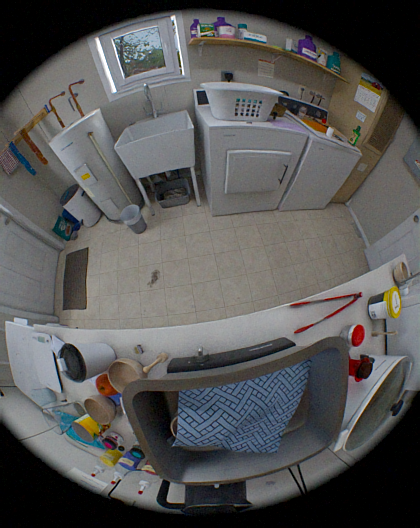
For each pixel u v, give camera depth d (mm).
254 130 661
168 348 321
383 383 80
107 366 262
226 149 796
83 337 333
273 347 257
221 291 1249
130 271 1364
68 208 1193
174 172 1643
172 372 245
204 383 144
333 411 103
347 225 1375
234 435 168
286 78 525
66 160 704
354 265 1201
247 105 574
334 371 137
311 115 773
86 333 337
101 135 737
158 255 1396
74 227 1609
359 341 217
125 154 815
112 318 1222
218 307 1207
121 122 900
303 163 857
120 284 1327
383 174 673
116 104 708
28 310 871
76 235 1585
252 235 1399
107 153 886
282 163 866
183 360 281
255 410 167
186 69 533
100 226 1587
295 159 853
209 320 1177
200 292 1259
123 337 333
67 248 1539
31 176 845
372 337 253
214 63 487
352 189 1181
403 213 562
